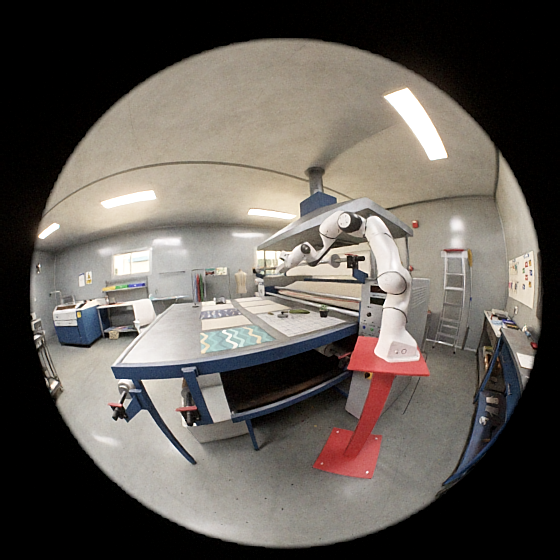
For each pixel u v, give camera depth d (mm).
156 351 608
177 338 811
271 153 1441
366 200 825
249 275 4623
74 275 1573
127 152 561
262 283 2751
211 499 246
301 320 1221
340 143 1185
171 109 375
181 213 2811
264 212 3486
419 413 846
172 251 3475
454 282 1778
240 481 477
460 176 792
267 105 668
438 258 2039
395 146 965
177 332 911
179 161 1201
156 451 478
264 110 731
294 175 1986
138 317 2094
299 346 833
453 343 1754
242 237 4397
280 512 229
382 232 546
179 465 454
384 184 1900
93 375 839
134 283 2980
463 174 707
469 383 776
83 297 1896
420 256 2393
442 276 2006
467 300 1531
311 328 1029
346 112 687
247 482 478
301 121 898
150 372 469
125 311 2857
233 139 1097
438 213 1818
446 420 565
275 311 1556
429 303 2298
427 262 2270
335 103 597
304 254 893
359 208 887
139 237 2904
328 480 487
